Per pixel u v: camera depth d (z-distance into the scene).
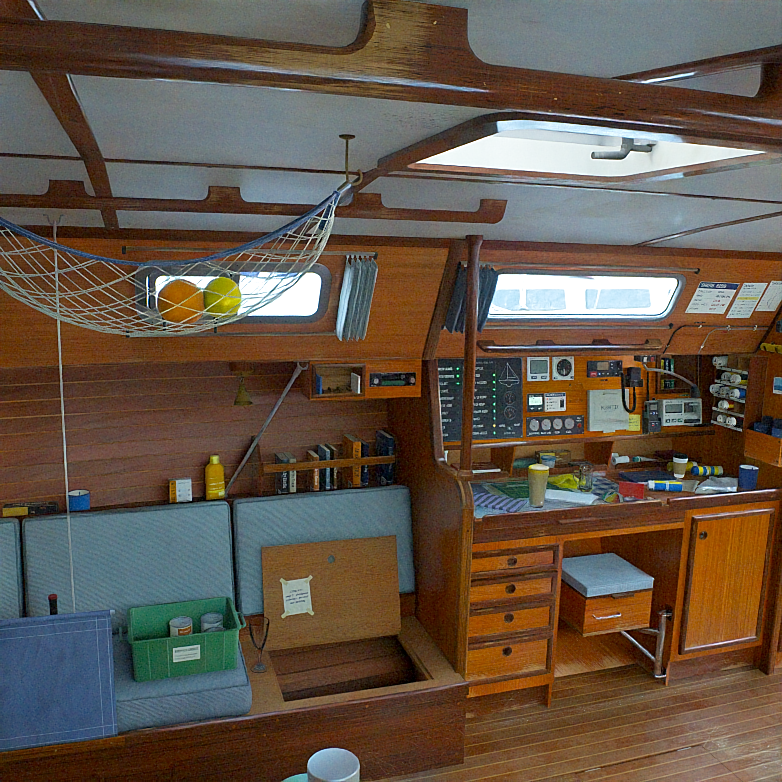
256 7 0.531
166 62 0.449
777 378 3.248
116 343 2.490
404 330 2.777
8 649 2.132
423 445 3.016
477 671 2.898
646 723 2.963
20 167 1.492
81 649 2.197
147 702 2.319
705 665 3.328
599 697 3.147
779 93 0.585
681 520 3.100
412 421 3.133
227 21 0.582
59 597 2.639
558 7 0.485
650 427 3.465
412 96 0.503
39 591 2.618
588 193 1.847
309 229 2.309
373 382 2.805
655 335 3.134
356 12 0.533
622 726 2.942
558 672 3.312
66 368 2.934
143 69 0.448
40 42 0.426
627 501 3.080
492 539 2.837
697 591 3.173
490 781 2.609
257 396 3.230
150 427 3.073
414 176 1.626
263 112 0.978
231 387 3.189
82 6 0.547
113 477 3.015
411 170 1.450
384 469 3.307
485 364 3.248
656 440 3.904
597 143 1.531
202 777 2.401
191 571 2.805
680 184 1.649
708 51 0.588
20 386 2.862
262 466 3.030
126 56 0.442
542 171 1.504
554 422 3.361
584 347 2.999
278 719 2.431
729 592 3.231
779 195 1.795
